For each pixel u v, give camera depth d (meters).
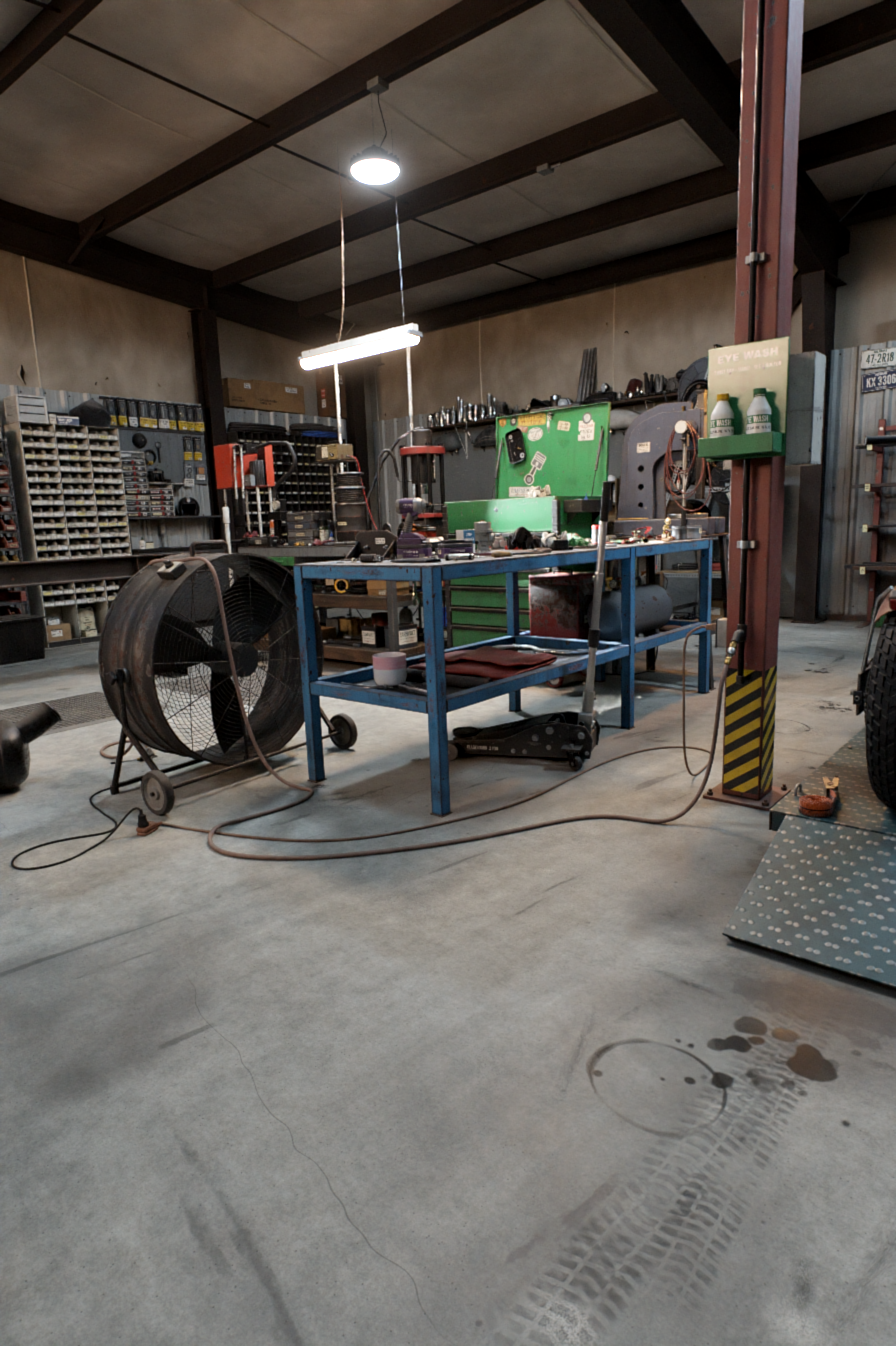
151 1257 1.139
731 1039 1.564
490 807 2.884
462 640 5.202
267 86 5.409
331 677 3.252
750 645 2.743
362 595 5.420
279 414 9.668
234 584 3.501
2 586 5.171
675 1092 1.427
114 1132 1.381
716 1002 1.685
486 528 3.441
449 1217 1.187
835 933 1.839
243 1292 1.082
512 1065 1.513
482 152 6.204
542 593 4.196
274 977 1.840
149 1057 1.575
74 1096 1.473
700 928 1.988
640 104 5.490
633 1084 1.451
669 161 6.226
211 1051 1.586
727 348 2.568
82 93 5.523
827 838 2.118
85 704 4.875
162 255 8.288
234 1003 1.745
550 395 9.168
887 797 2.108
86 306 7.932
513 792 3.034
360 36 4.897
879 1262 1.092
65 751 3.847
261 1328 1.032
